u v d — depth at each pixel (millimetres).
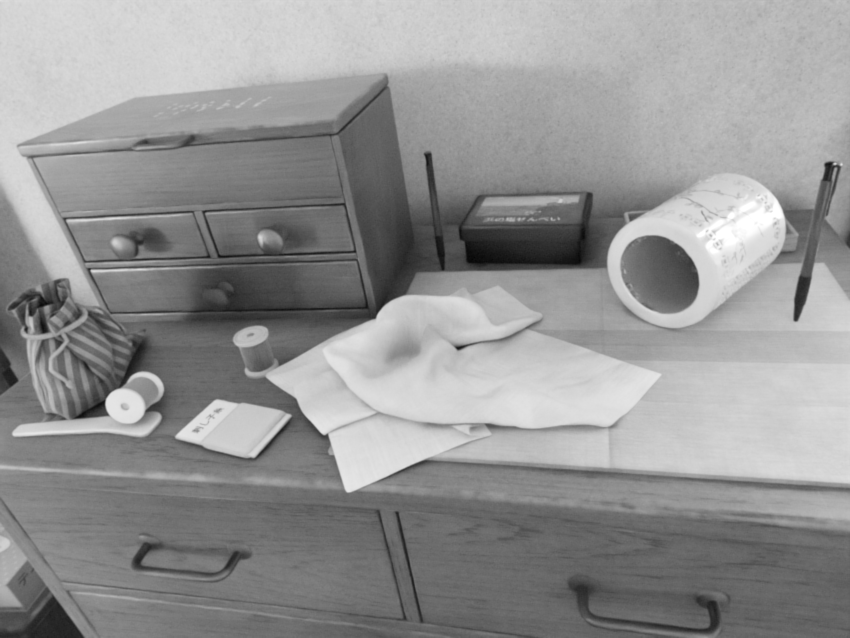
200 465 484
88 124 646
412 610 540
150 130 583
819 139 715
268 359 575
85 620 679
